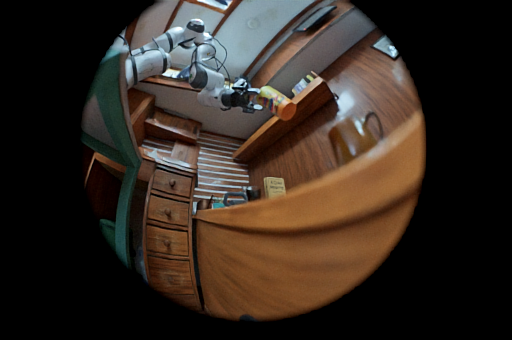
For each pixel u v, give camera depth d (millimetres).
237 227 146
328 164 558
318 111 705
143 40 460
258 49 924
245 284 85
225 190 1000
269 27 713
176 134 930
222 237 177
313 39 507
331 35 437
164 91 765
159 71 288
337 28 367
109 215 204
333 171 520
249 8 525
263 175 1003
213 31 677
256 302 53
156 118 839
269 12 565
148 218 262
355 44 415
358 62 427
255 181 1069
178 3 288
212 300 108
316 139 672
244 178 1155
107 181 250
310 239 66
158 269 148
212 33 693
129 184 197
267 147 1077
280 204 100
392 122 260
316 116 712
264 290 62
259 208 121
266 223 104
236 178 1118
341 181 62
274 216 100
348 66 507
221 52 905
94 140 120
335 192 63
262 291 62
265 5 495
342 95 553
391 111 262
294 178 729
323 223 61
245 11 553
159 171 385
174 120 956
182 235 310
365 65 381
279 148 941
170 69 801
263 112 1122
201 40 388
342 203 56
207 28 652
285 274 62
